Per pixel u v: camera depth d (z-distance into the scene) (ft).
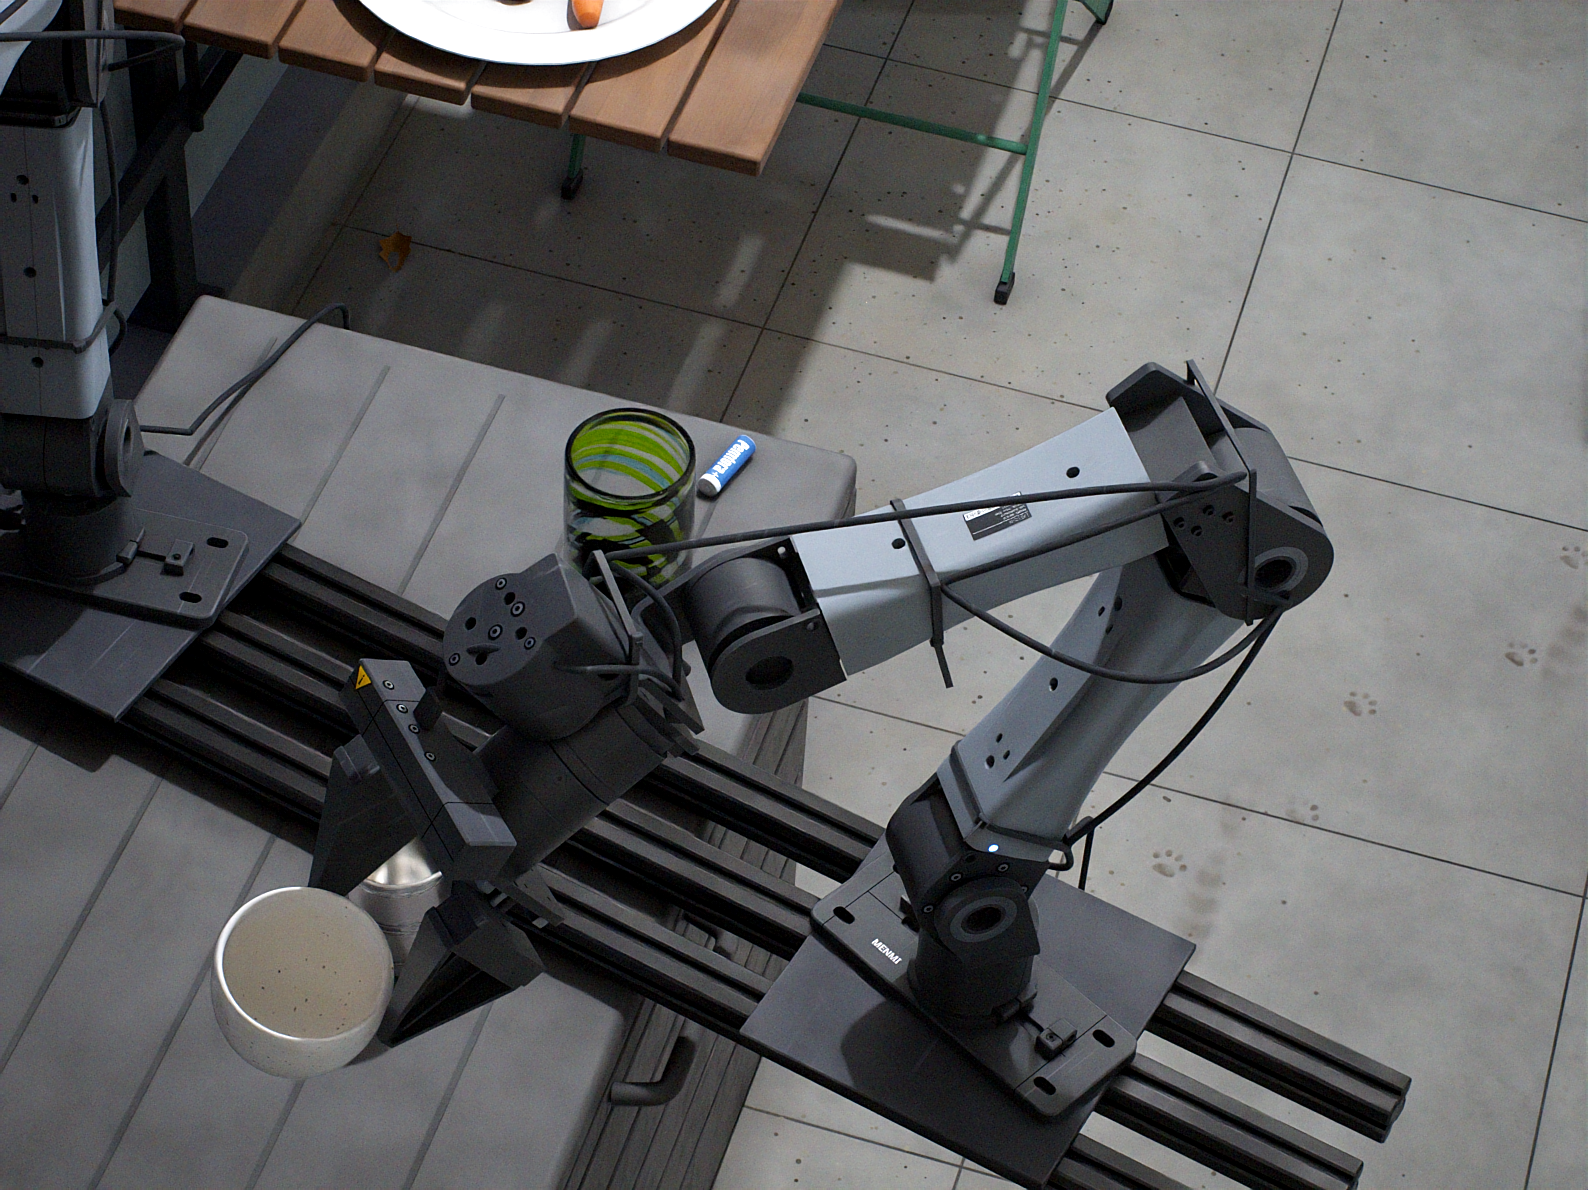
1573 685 9.954
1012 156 11.320
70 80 6.474
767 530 5.699
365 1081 6.662
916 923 6.784
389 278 10.811
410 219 10.990
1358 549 10.259
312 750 7.183
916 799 6.408
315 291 10.758
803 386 10.589
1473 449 10.551
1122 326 10.827
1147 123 11.459
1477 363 10.796
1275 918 9.363
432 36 7.714
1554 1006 9.216
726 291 10.844
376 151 11.191
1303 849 9.521
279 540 7.391
